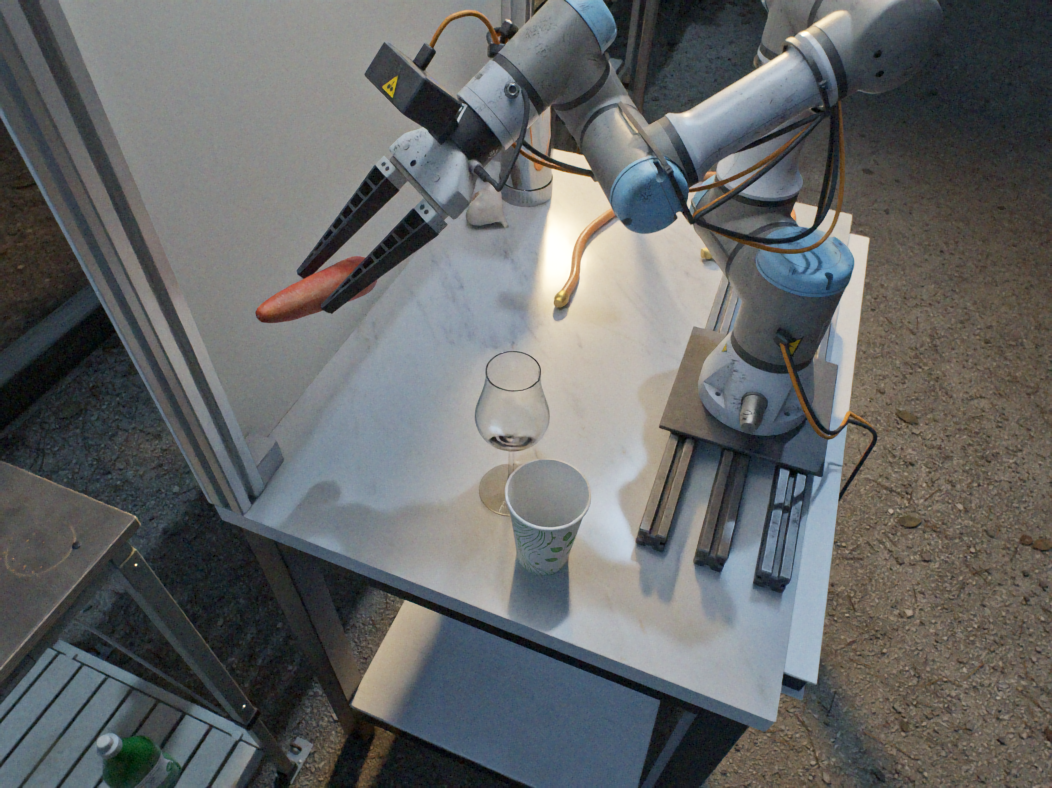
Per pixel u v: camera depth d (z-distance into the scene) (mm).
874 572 1652
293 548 804
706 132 582
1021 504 1785
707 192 806
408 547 744
